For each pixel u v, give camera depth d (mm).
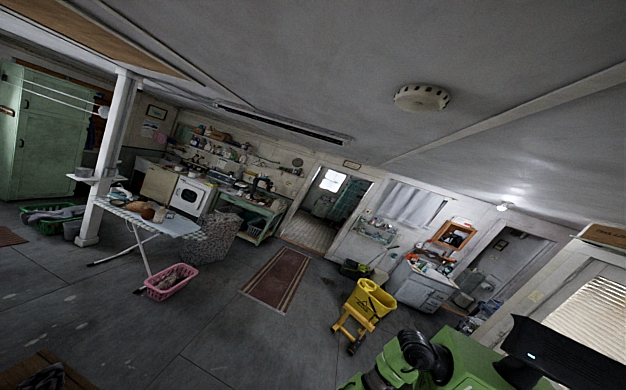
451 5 247
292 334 1770
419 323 2515
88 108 2399
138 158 3531
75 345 1210
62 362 628
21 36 1632
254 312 1870
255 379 1340
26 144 2130
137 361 1231
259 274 2439
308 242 3897
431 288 2638
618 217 1089
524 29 247
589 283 1234
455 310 3129
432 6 256
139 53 940
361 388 590
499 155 728
